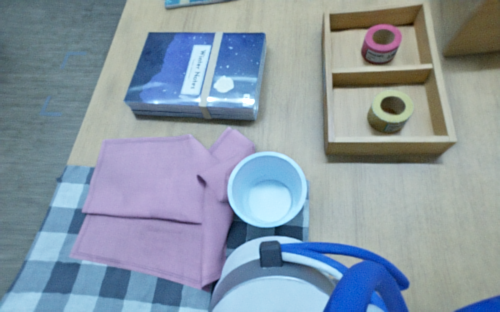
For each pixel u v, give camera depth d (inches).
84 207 17.13
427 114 16.47
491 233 14.03
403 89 17.32
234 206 13.70
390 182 15.55
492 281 13.34
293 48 20.17
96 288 15.44
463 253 13.81
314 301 5.19
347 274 2.30
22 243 49.55
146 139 18.79
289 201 15.72
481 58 17.76
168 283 15.02
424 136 14.67
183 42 19.90
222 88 17.89
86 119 20.19
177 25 22.69
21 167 55.80
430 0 20.05
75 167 18.61
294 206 15.48
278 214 15.52
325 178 16.12
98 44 66.68
